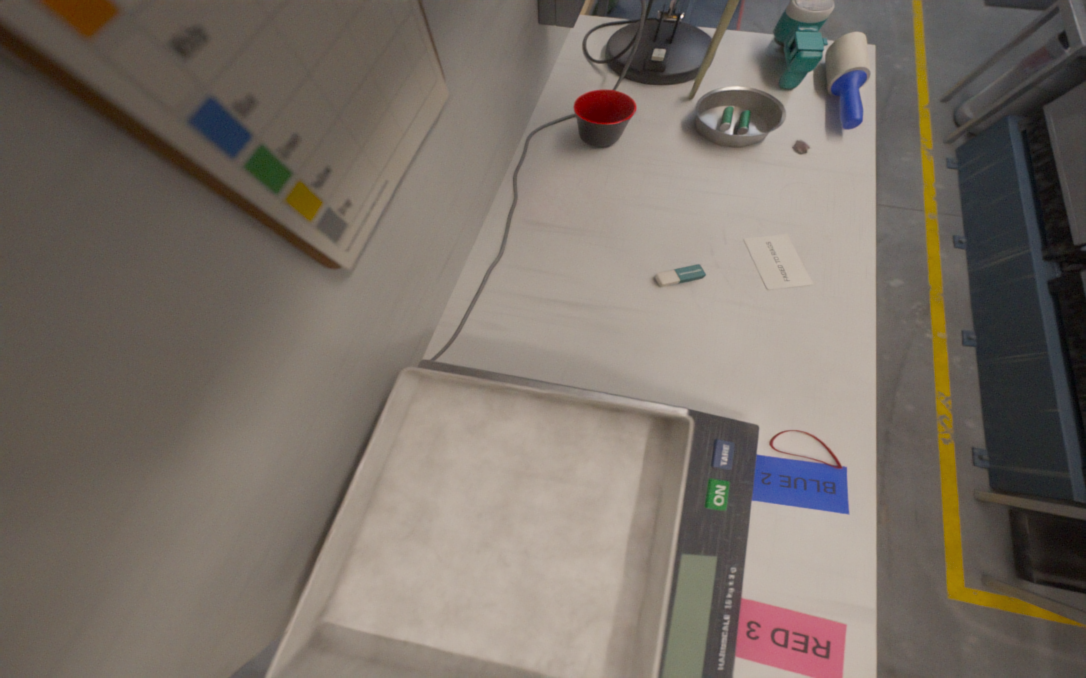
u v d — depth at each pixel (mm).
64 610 145
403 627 253
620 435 296
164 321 149
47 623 141
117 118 112
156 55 116
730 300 448
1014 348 1215
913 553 1109
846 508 365
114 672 173
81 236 118
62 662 150
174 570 188
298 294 214
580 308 447
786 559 351
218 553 213
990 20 1985
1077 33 1268
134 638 178
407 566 266
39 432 122
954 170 1625
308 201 190
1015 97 1437
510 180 519
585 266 468
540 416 303
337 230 216
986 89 1607
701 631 287
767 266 463
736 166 523
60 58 97
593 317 443
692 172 520
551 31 533
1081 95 1263
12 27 89
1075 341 1095
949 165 1625
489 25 344
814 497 369
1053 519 1133
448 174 352
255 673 1029
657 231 485
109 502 149
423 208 325
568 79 591
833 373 414
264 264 186
